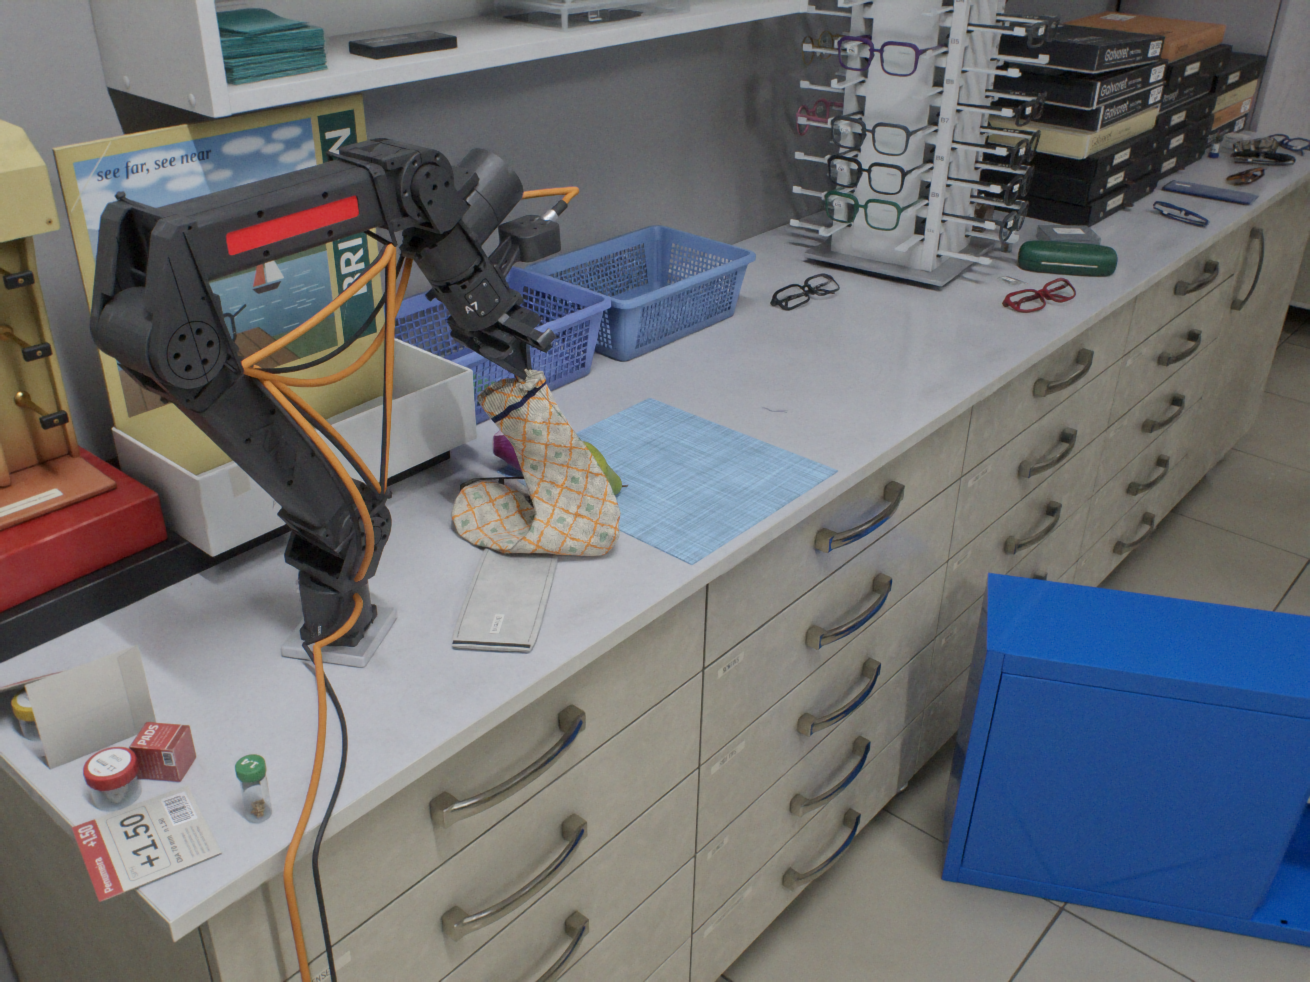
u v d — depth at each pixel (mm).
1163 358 2331
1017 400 1831
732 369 1681
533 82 1677
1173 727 1692
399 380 1454
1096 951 1855
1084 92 2148
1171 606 1769
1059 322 1857
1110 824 1821
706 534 1295
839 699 1685
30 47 1168
